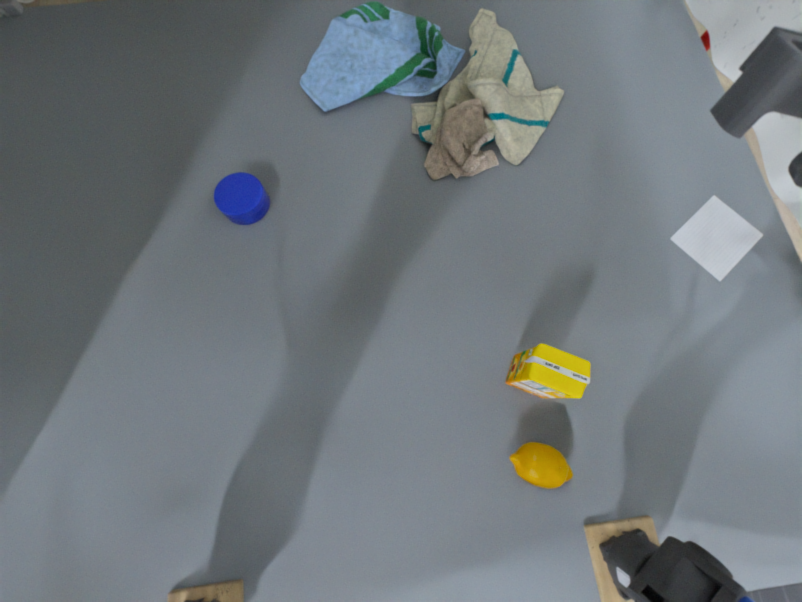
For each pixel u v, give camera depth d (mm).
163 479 439
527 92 567
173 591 403
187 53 614
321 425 458
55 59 607
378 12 612
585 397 470
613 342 490
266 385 470
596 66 616
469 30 631
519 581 415
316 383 471
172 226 528
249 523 428
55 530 424
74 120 575
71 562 415
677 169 563
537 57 620
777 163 547
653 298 507
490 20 635
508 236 530
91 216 531
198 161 558
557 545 425
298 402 465
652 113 591
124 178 549
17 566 414
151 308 495
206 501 433
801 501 441
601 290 509
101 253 516
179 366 475
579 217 539
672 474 447
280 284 507
